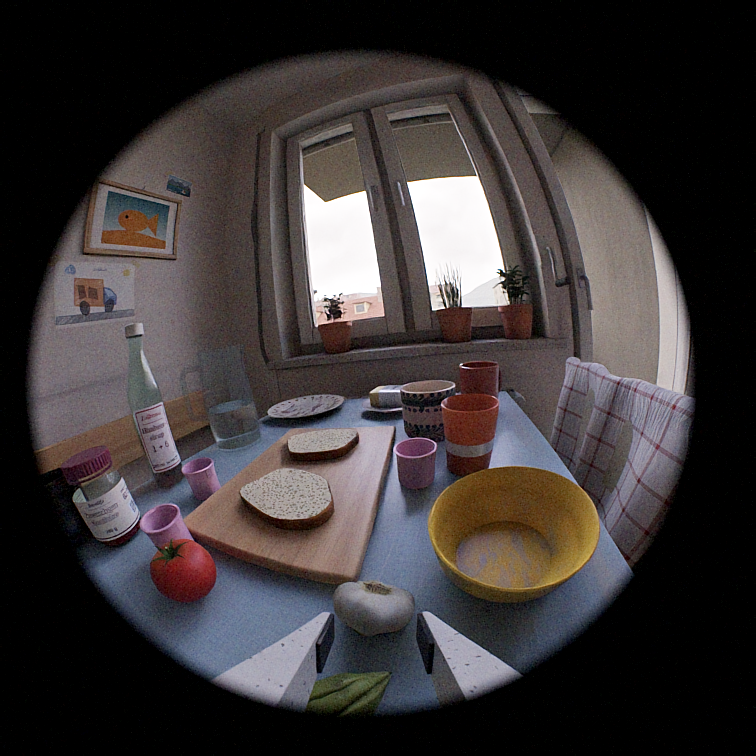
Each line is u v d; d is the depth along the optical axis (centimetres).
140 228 49.1
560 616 6.4
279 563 14.7
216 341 94.4
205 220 79.1
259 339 93.0
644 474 12.2
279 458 33.7
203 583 10.4
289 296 99.4
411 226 75.5
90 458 12.9
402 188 71.6
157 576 8.8
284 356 95.7
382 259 82.0
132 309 54.0
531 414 69.2
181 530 15.3
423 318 82.5
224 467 34.4
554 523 13.0
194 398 76.7
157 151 42.7
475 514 17.6
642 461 13.1
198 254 79.7
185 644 6.5
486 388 40.2
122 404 51.4
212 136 64.4
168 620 7.8
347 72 50.6
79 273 32.3
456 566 13.6
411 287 81.3
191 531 17.3
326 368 89.6
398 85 49.0
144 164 40.4
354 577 13.5
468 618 9.1
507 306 62.0
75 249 29.2
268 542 17.0
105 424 41.5
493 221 65.9
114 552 12.0
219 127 65.7
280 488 23.5
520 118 40.2
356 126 67.5
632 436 16.9
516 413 40.6
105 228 36.1
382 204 76.2
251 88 50.2
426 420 35.4
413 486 25.3
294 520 18.4
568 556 9.2
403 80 46.9
